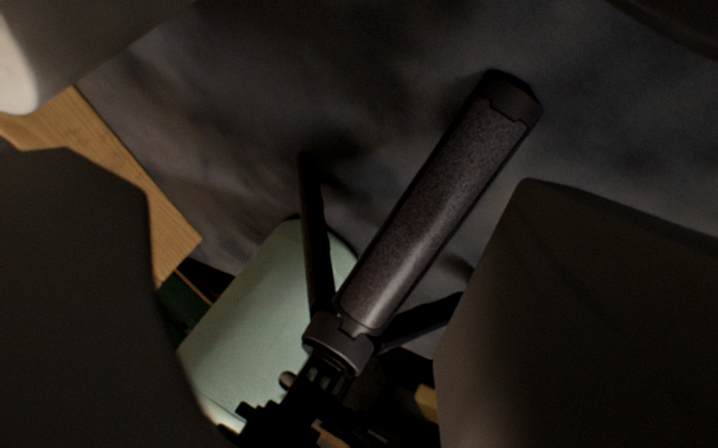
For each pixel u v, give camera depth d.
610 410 0.061
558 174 0.164
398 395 3.158
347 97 0.192
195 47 0.224
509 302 0.082
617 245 0.060
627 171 0.147
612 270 0.060
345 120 0.205
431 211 0.150
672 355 0.054
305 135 0.232
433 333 0.353
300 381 0.159
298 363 0.269
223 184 0.345
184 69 0.245
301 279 0.275
